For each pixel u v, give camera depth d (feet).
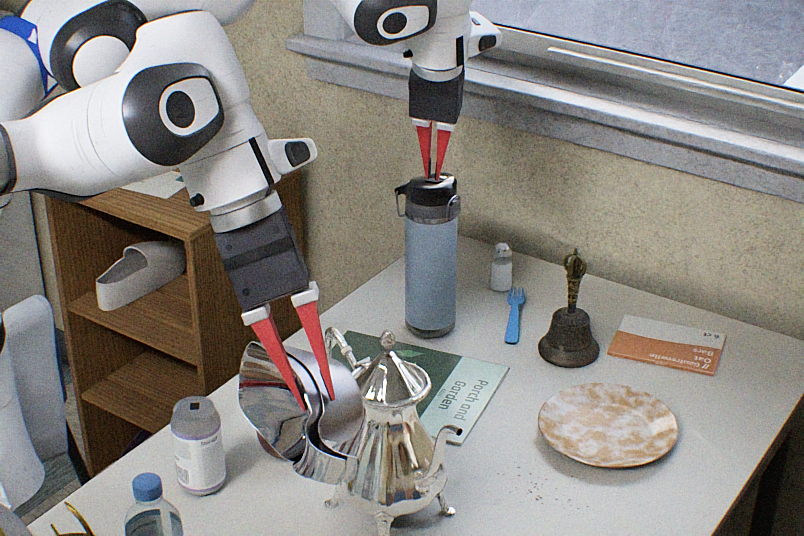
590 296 6.774
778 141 6.096
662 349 6.259
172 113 3.442
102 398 8.656
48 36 4.479
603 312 6.625
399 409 4.873
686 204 6.566
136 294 8.379
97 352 8.748
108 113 3.419
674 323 6.515
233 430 5.754
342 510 5.249
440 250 6.164
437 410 5.847
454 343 6.383
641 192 6.702
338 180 7.973
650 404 5.791
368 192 7.865
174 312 8.257
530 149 7.017
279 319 8.269
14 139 3.483
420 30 5.180
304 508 5.263
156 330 8.062
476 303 6.727
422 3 5.093
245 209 3.760
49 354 6.266
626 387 5.895
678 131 6.221
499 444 5.636
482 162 7.251
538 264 7.094
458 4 5.215
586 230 7.015
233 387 6.061
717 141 6.112
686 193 6.539
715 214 6.485
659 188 6.625
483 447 5.618
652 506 5.225
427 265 6.198
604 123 6.458
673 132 6.236
